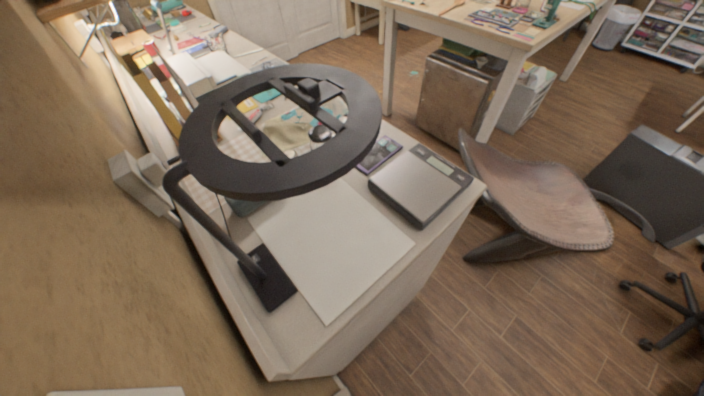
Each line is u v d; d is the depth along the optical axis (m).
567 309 1.239
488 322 1.236
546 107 2.219
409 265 0.536
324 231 0.573
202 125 0.300
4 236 0.150
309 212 0.606
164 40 1.373
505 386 1.074
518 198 1.231
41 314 0.141
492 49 1.276
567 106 2.215
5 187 0.174
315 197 0.631
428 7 1.420
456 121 1.756
